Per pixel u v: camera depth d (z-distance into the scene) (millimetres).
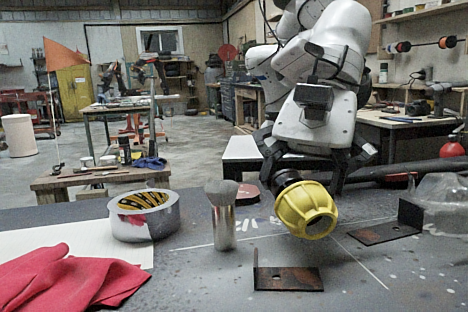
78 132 6404
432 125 1847
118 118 7871
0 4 7489
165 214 464
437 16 2125
